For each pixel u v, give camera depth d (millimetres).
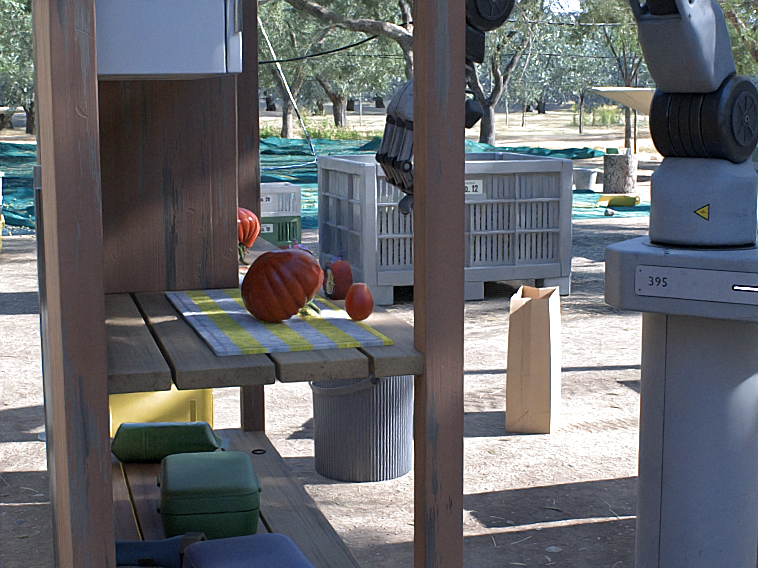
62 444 1312
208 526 1704
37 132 3946
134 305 1498
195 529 1702
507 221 6804
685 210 1624
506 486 3563
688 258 1571
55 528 2736
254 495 1717
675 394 1667
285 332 1298
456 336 1205
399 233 6639
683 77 1595
